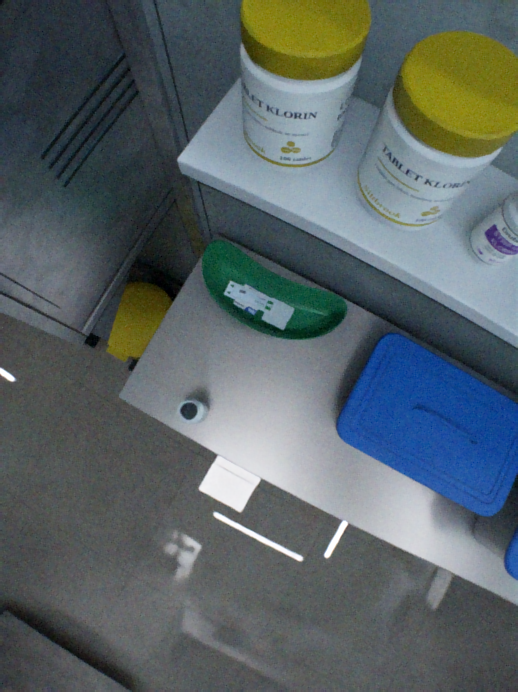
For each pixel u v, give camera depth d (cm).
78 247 55.2
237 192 33.4
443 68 20.2
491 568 70.0
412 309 71.4
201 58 38.9
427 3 24.0
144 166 59.9
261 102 25.1
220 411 75.7
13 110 33.2
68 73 36.5
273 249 79.4
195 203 76.6
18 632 131.4
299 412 75.7
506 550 56.4
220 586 148.4
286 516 153.4
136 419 160.1
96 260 61.6
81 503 154.0
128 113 48.9
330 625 145.4
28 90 33.5
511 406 62.5
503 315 30.5
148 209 68.7
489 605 145.9
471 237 30.3
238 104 34.0
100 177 51.3
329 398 76.1
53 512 153.2
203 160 32.9
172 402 76.0
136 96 48.3
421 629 144.6
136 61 42.2
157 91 46.1
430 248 31.5
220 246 77.5
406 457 61.2
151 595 147.6
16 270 45.1
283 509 153.9
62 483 155.3
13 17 29.1
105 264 64.9
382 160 25.6
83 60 37.3
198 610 146.6
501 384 80.0
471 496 59.9
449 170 22.6
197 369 77.1
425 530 71.6
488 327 31.9
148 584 148.4
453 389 63.0
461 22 24.0
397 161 24.3
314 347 77.8
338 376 76.8
